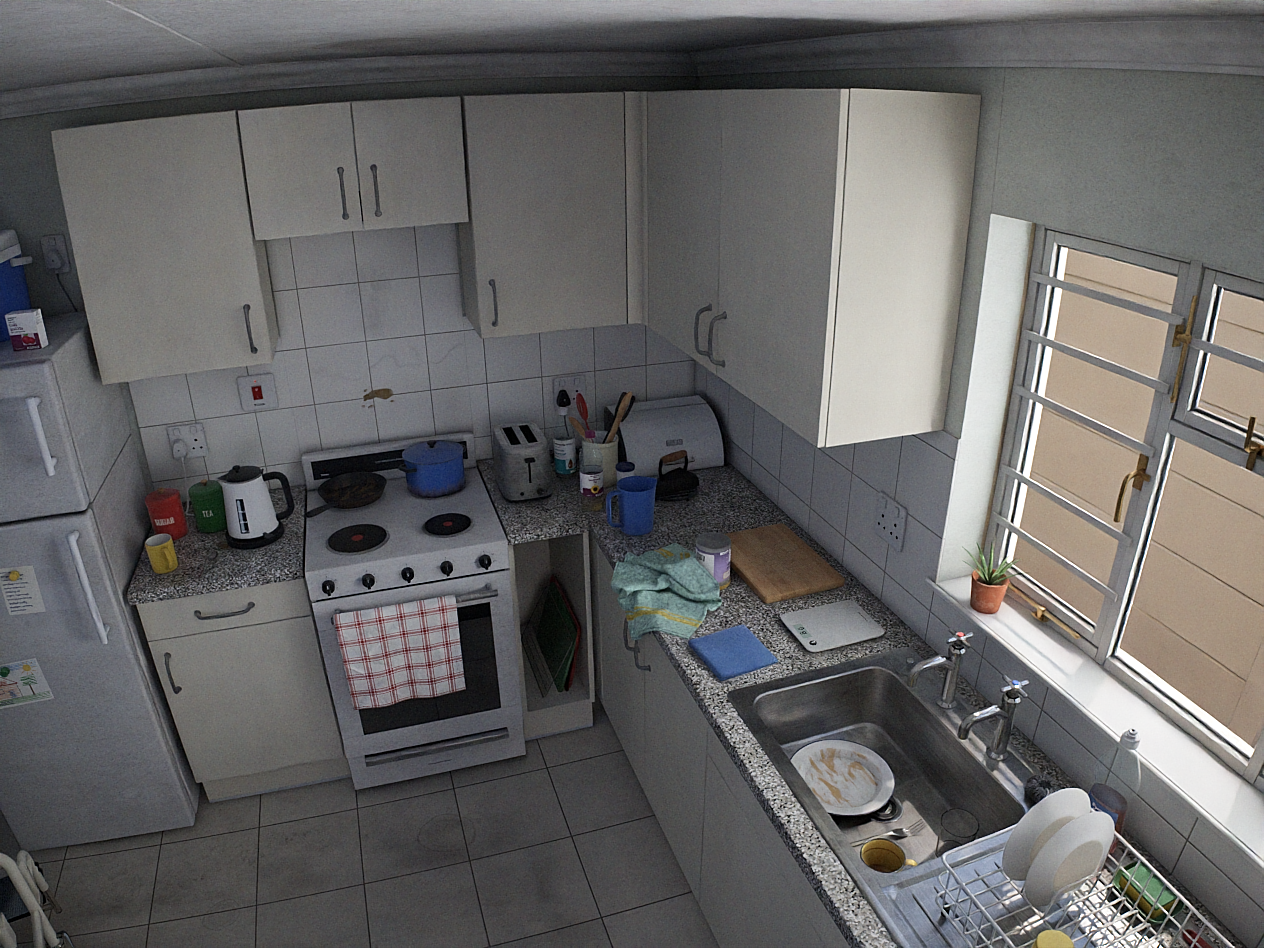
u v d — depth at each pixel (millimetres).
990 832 1634
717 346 2213
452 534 2583
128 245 2178
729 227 2034
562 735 3083
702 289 2251
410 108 2281
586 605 2851
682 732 2147
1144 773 1414
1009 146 1541
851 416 1784
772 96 1731
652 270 2598
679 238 2350
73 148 2034
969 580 1985
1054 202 1460
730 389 2965
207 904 2355
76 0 822
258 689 2562
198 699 2508
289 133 2205
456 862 2544
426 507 2764
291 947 2238
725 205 2036
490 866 2531
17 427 1963
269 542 2540
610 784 2854
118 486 2415
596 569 2790
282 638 2521
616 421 2757
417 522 2668
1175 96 1171
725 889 1992
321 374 2811
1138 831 1435
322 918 2336
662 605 2219
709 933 2302
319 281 2690
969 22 1451
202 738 2565
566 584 3119
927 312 1743
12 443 1973
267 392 2766
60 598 2165
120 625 2254
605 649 2835
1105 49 1259
